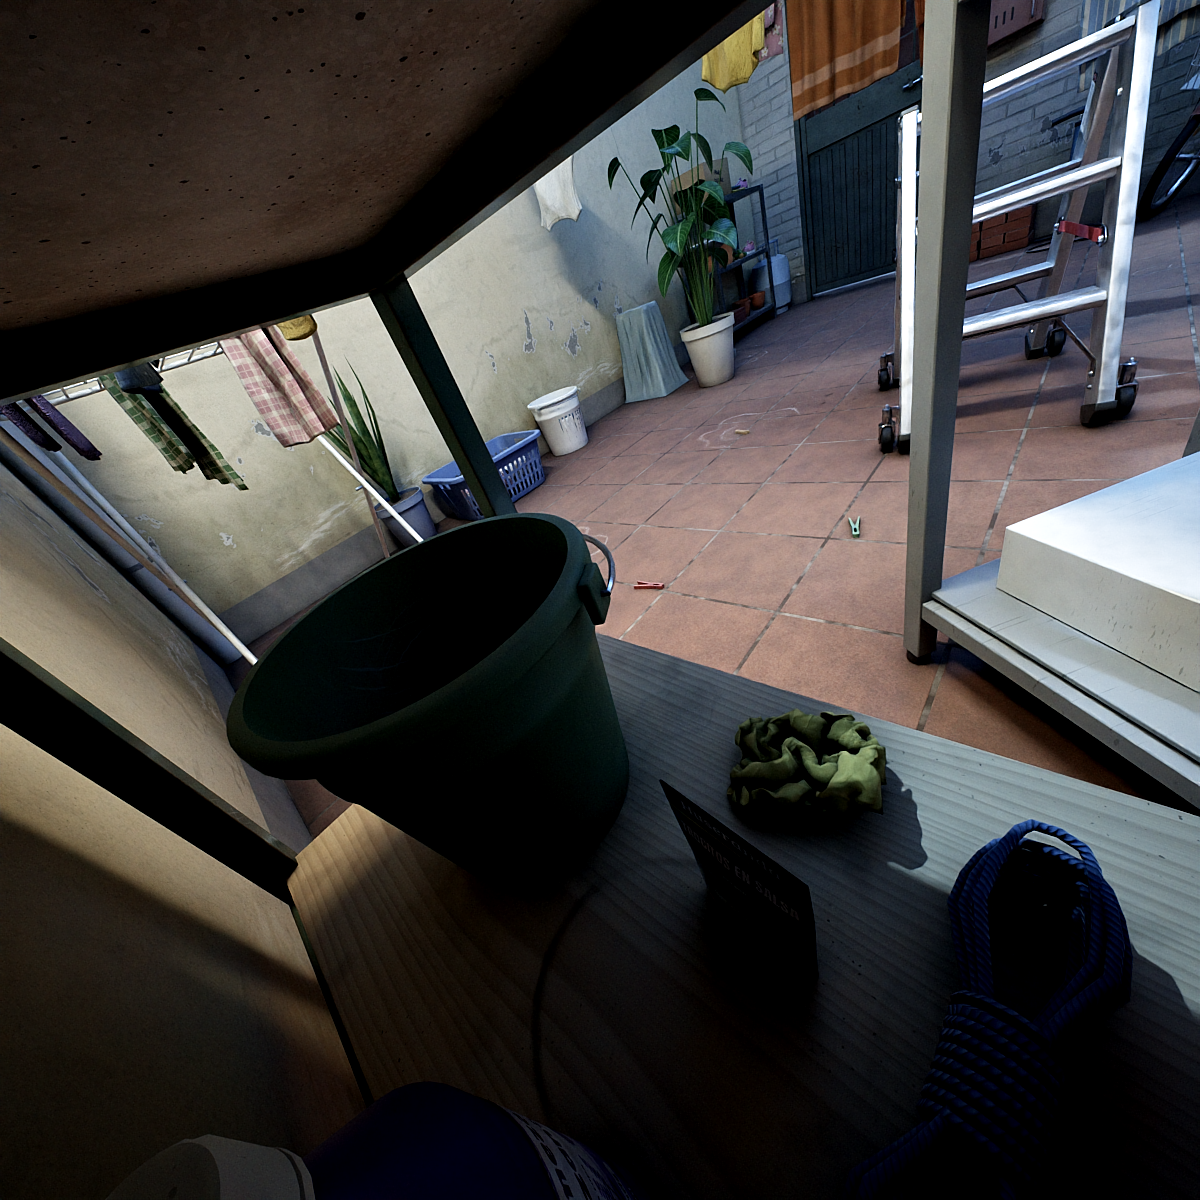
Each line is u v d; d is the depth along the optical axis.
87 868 0.333
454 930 0.343
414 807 0.260
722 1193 0.208
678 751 0.404
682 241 2.266
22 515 1.028
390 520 1.987
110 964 0.285
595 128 0.240
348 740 0.208
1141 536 0.509
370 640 0.394
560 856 0.335
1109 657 0.515
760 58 2.195
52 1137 0.193
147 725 0.652
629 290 3.069
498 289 2.403
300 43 0.153
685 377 3.077
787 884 0.203
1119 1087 0.196
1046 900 0.250
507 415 2.561
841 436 1.578
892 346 2.200
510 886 0.352
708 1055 0.245
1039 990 0.225
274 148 0.205
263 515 1.842
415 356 0.446
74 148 0.158
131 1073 0.242
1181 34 1.535
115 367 0.315
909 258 1.175
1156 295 1.646
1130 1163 0.182
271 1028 0.362
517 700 0.245
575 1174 0.156
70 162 0.163
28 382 0.286
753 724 0.375
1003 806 0.291
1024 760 0.597
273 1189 0.080
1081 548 0.524
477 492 0.533
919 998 0.236
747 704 0.419
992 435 1.259
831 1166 0.204
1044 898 0.251
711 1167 0.215
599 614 0.268
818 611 0.939
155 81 0.145
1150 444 1.011
